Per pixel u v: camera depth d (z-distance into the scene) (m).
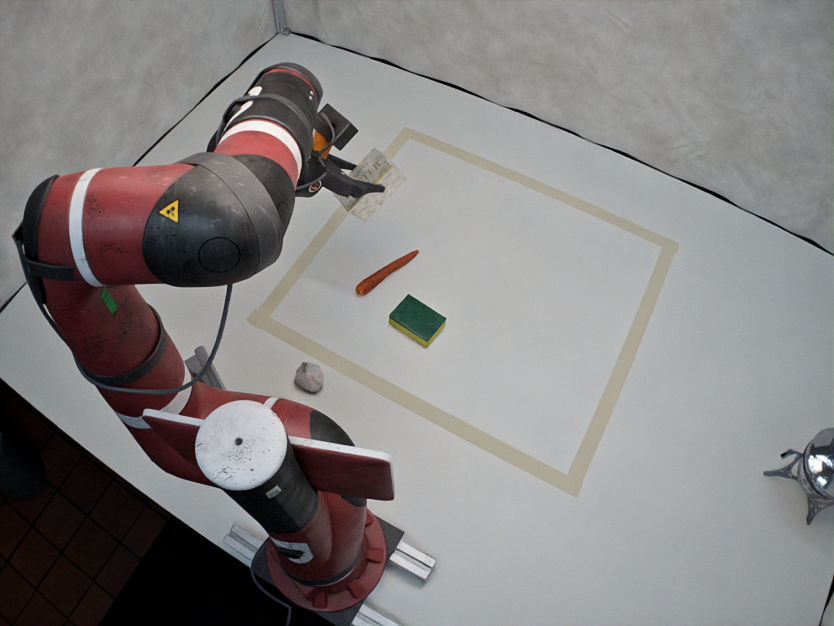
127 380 0.636
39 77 1.176
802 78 1.157
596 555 1.098
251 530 1.120
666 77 1.353
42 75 1.180
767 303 1.372
